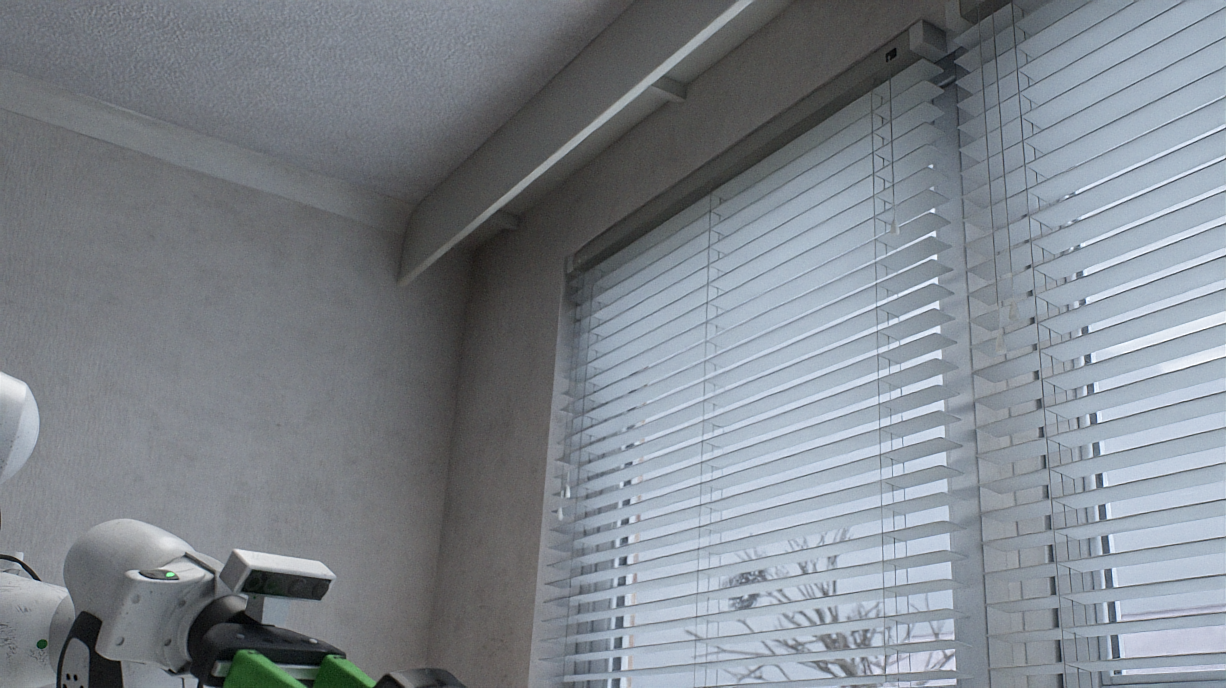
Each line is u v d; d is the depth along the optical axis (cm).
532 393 294.9
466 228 300.0
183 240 306.1
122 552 93.6
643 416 254.6
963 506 181.2
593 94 252.7
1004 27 188.3
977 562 176.1
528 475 285.4
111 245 295.4
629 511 247.8
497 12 253.3
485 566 293.5
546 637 265.6
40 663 108.1
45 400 276.6
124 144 303.7
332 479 310.4
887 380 187.8
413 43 265.8
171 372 294.8
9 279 279.7
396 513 317.7
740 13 239.4
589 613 247.0
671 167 262.0
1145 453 145.6
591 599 254.6
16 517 266.2
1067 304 174.5
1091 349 158.9
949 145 204.1
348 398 319.4
